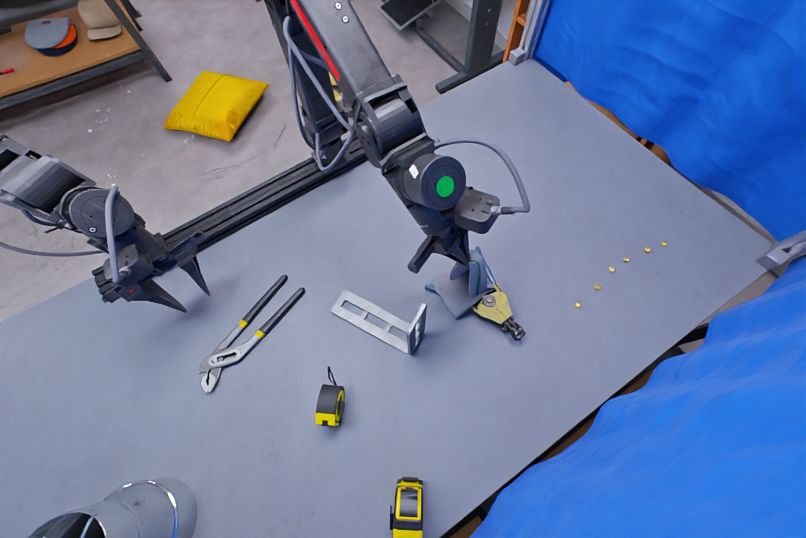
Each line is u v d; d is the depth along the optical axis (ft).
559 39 2.890
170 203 5.888
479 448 1.937
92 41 6.526
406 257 2.405
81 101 6.871
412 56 7.117
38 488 1.936
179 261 1.878
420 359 2.137
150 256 1.780
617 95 2.747
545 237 2.433
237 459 1.952
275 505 1.861
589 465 1.527
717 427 1.163
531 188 2.593
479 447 1.939
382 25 7.525
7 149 1.533
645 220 2.461
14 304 5.258
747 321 1.890
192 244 1.913
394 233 2.480
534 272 2.334
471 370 2.102
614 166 2.649
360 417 2.019
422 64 7.016
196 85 6.403
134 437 2.014
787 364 1.283
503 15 6.710
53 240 5.670
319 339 2.203
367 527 1.811
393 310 2.262
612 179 2.603
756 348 1.474
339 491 1.877
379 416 2.018
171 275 2.406
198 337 2.230
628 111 2.727
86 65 6.316
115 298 1.842
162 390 2.110
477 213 1.455
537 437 1.949
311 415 2.030
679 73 2.310
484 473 1.889
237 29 7.611
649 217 2.469
